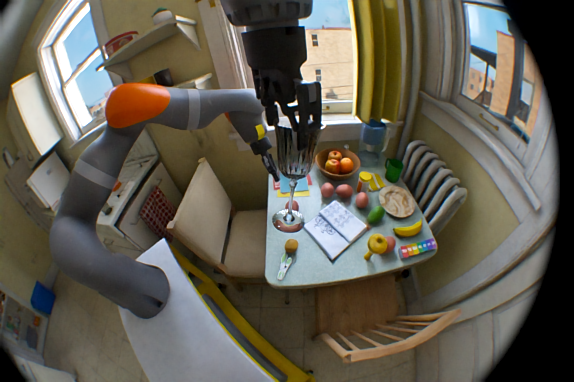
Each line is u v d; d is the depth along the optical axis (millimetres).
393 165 710
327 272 499
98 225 655
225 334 391
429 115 590
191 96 448
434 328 160
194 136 993
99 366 483
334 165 759
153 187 997
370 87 589
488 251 204
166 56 667
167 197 1131
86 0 328
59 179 1076
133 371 571
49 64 519
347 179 789
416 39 405
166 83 656
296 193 792
